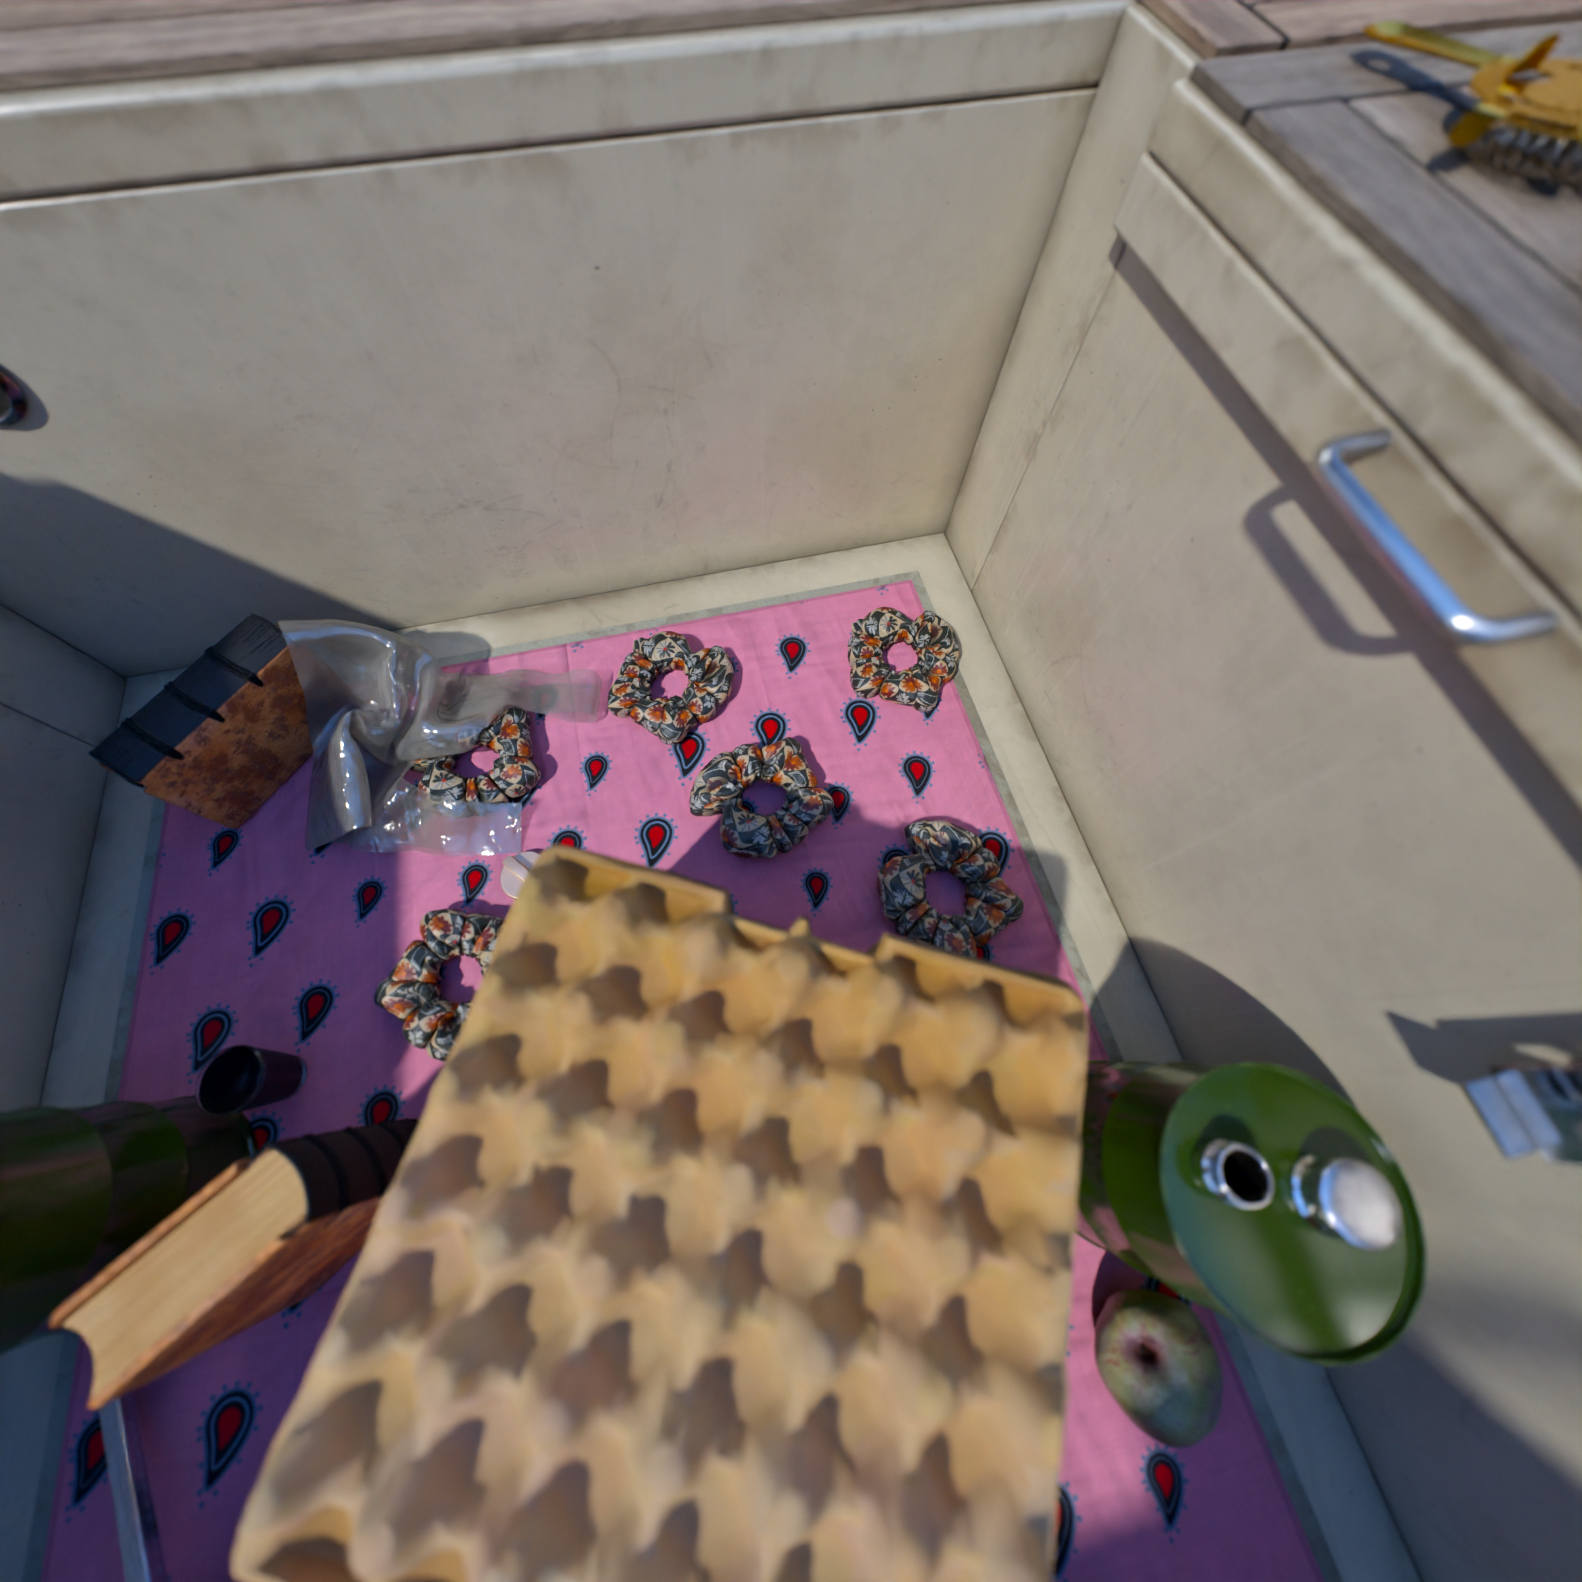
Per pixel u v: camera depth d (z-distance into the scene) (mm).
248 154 346
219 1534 400
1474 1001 302
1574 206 274
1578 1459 299
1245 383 331
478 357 464
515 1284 284
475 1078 300
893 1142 311
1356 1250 318
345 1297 276
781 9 352
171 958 542
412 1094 502
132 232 363
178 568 560
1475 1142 315
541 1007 322
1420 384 259
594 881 357
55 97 317
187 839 585
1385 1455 407
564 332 462
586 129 369
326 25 334
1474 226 266
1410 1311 306
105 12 338
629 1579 234
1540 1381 309
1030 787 617
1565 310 243
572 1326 276
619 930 321
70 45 321
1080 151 430
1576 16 360
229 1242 332
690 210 415
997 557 644
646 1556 241
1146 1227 344
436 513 571
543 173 381
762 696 653
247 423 468
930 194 438
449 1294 284
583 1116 301
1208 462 383
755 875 576
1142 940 542
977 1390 262
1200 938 473
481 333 450
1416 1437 382
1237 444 362
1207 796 438
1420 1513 390
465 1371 253
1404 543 247
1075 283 460
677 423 547
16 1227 325
